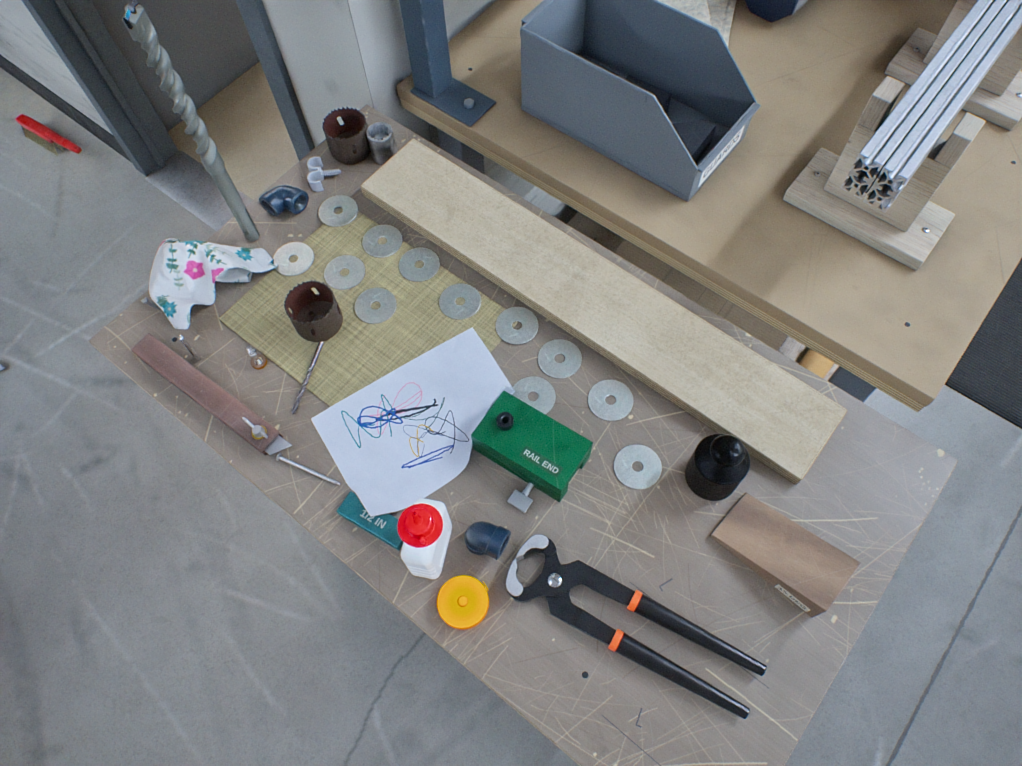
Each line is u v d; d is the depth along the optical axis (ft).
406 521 2.145
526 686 2.258
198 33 7.002
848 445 2.570
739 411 2.566
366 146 3.150
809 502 2.485
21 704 5.051
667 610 2.288
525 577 2.402
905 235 2.881
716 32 2.906
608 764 2.159
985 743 4.784
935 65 2.560
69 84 6.577
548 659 2.290
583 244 2.977
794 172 3.110
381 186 3.004
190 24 6.885
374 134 3.140
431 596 2.384
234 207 2.833
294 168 3.197
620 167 3.148
